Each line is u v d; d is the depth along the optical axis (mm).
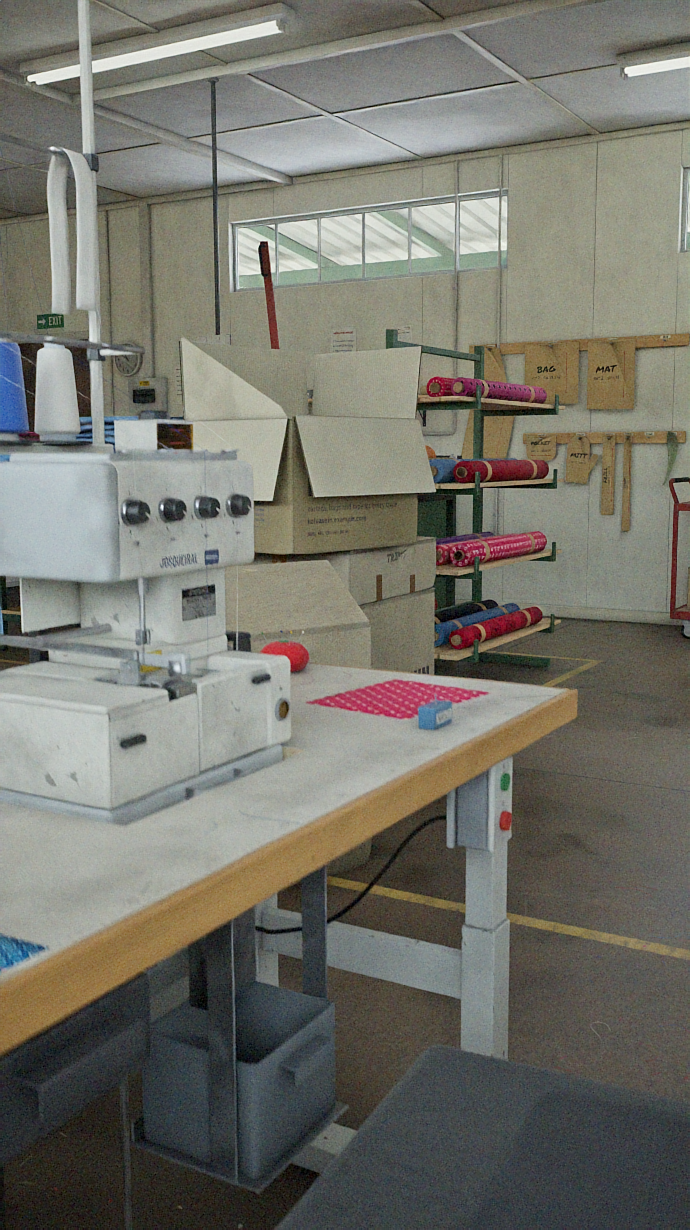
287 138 7236
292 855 977
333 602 2972
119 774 1040
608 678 5579
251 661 1250
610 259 7220
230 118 6801
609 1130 1068
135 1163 1780
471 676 5642
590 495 7463
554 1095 1127
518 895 2849
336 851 1042
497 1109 1103
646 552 7326
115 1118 1901
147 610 1228
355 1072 2038
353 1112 1915
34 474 1107
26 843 967
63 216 1382
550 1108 1104
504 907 1583
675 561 6659
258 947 1750
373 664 3402
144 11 5158
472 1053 1209
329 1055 1153
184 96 6381
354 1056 2092
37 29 5372
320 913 1207
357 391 3532
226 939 1062
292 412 3606
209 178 8277
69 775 1050
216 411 3193
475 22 5179
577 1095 1126
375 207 8030
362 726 1377
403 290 7944
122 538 1089
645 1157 1027
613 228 7189
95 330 1405
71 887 869
